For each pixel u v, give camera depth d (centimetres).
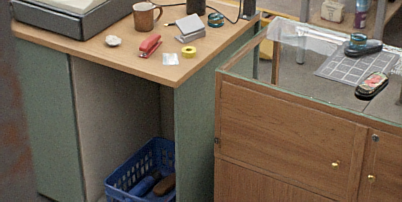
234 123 267.0
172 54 267.9
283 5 517.9
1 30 84.6
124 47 272.7
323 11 429.7
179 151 274.4
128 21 290.6
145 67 260.4
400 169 238.3
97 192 323.3
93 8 275.9
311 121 248.4
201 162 294.0
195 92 272.0
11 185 94.2
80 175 309.7
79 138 301.1
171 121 351.4
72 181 314.1
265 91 252.7
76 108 293.2
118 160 331.1
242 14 295.0
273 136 260.2
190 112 273.1
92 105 301.0
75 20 270.6
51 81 290.4
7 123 90.2
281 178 267.5
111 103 312.9
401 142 233.4
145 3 284.0
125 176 324.2
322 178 257.4
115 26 287.0
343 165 249.9
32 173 97.4
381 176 243.7
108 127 316.2
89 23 274.4
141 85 330.0
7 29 85.4
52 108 298.0
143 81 330.5
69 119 295.5
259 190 276.1
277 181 269.2
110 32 282.8
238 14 285.8
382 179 244.0
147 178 329.4
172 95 343.0
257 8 493.9
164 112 351.0
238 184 280.5
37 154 318.4
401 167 237.8
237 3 500.3
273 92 251.1
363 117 236.6
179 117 266.7
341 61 263.9
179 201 286.8
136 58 265.8
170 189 328.2
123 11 291.0
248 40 299.9
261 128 261.4
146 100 337.5
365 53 266.9
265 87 251.9
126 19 292.1
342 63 262.7
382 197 247.5
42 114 303.3
